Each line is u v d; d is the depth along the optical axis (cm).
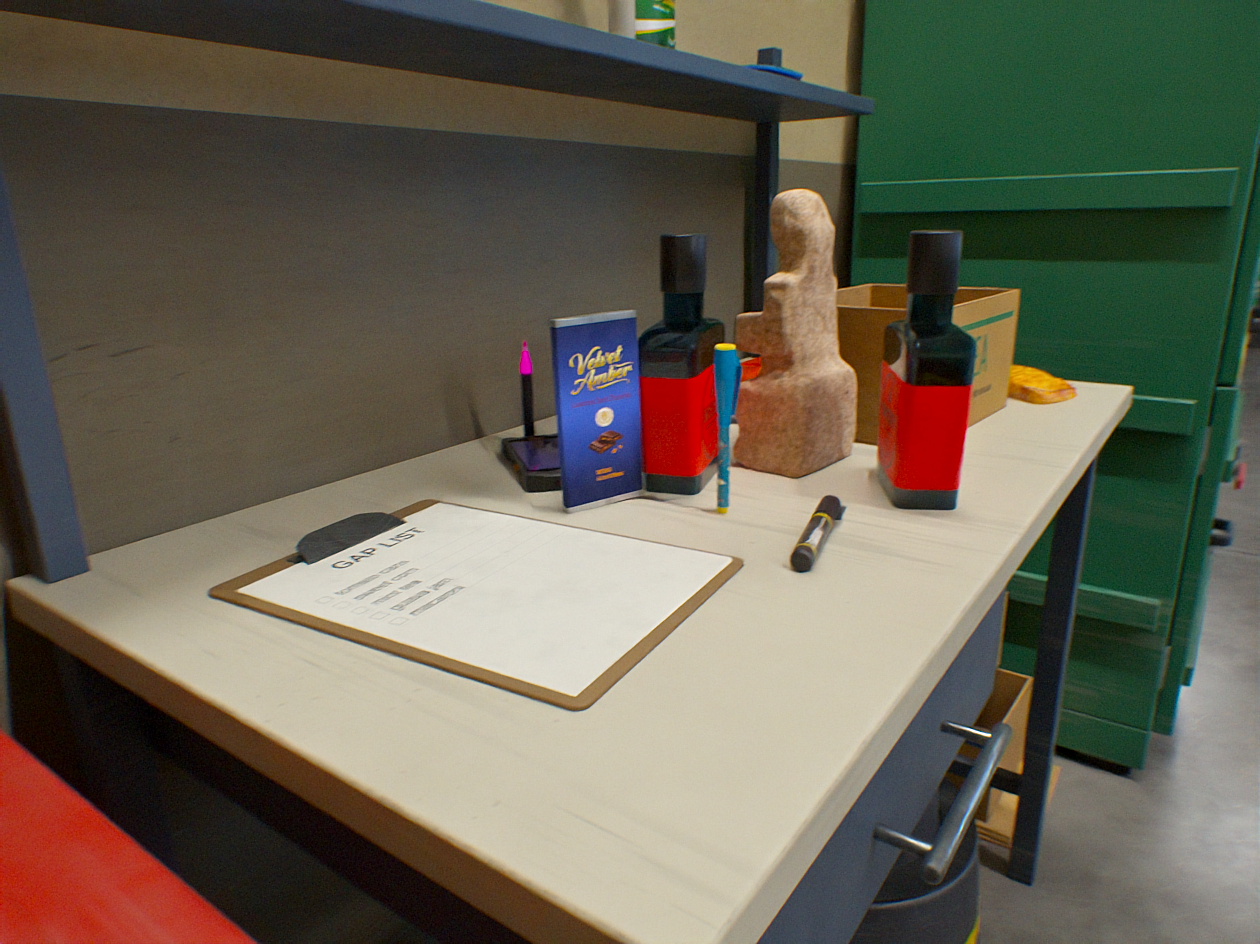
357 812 40.1
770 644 51.3
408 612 55.4
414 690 47.2
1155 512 155.8
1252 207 141.3
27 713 66.7
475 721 44.2
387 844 39.2
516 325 104.4
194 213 71.1
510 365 104.7
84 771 66.4
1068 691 173.1
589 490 75.1
